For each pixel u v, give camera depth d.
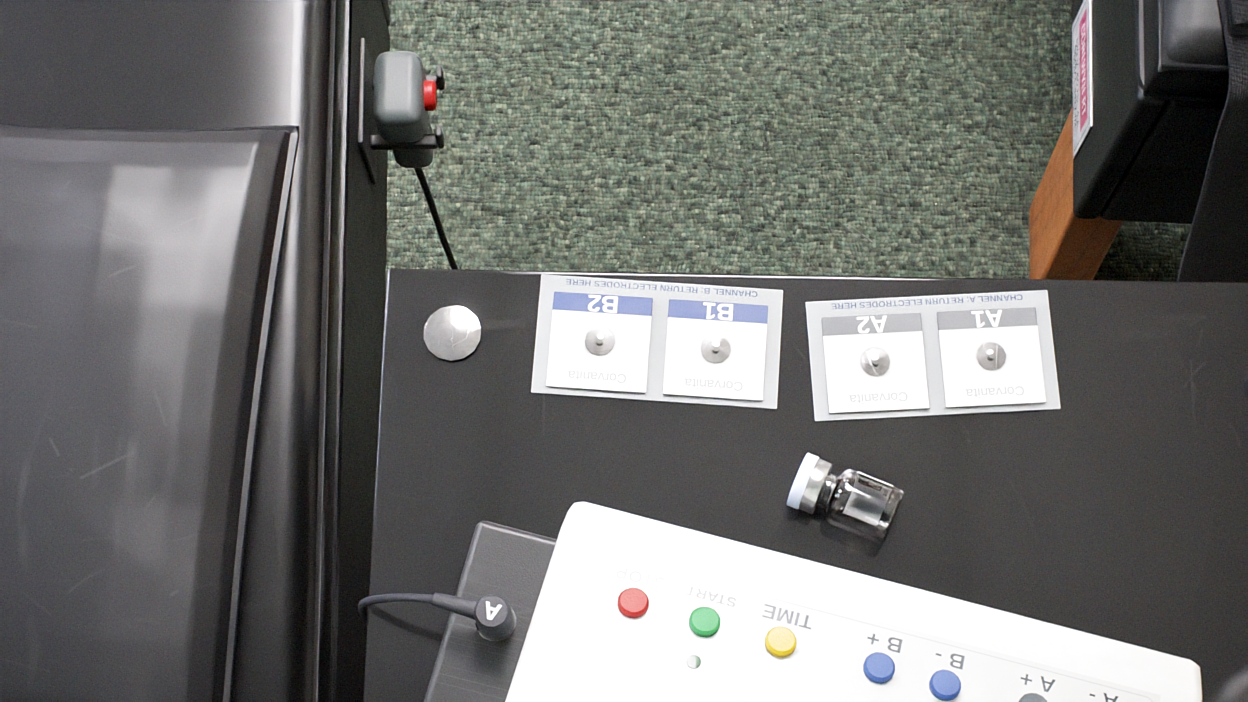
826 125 1.890
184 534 1.049
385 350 1.051
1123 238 1.860
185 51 1.179
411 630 1.011
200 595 1.044
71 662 1.023
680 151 1.882
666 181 1.874
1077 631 0.963
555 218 1.863
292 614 1.091
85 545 1.039
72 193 1.095
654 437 1.039
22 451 1.051
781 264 1.852
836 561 1.021
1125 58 1.280
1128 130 1.277
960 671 0.937
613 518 0.972
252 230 1.102
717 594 0.948
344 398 1.198
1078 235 1.696
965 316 1.054
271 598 1.091
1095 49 1.375
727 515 1.027
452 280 1.061
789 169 1.878
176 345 1.072
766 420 1.041
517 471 1.033
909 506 1.029
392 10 1.920
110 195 1.094
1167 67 1.193
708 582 0.951
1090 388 1.047
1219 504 1.030
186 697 1.028
